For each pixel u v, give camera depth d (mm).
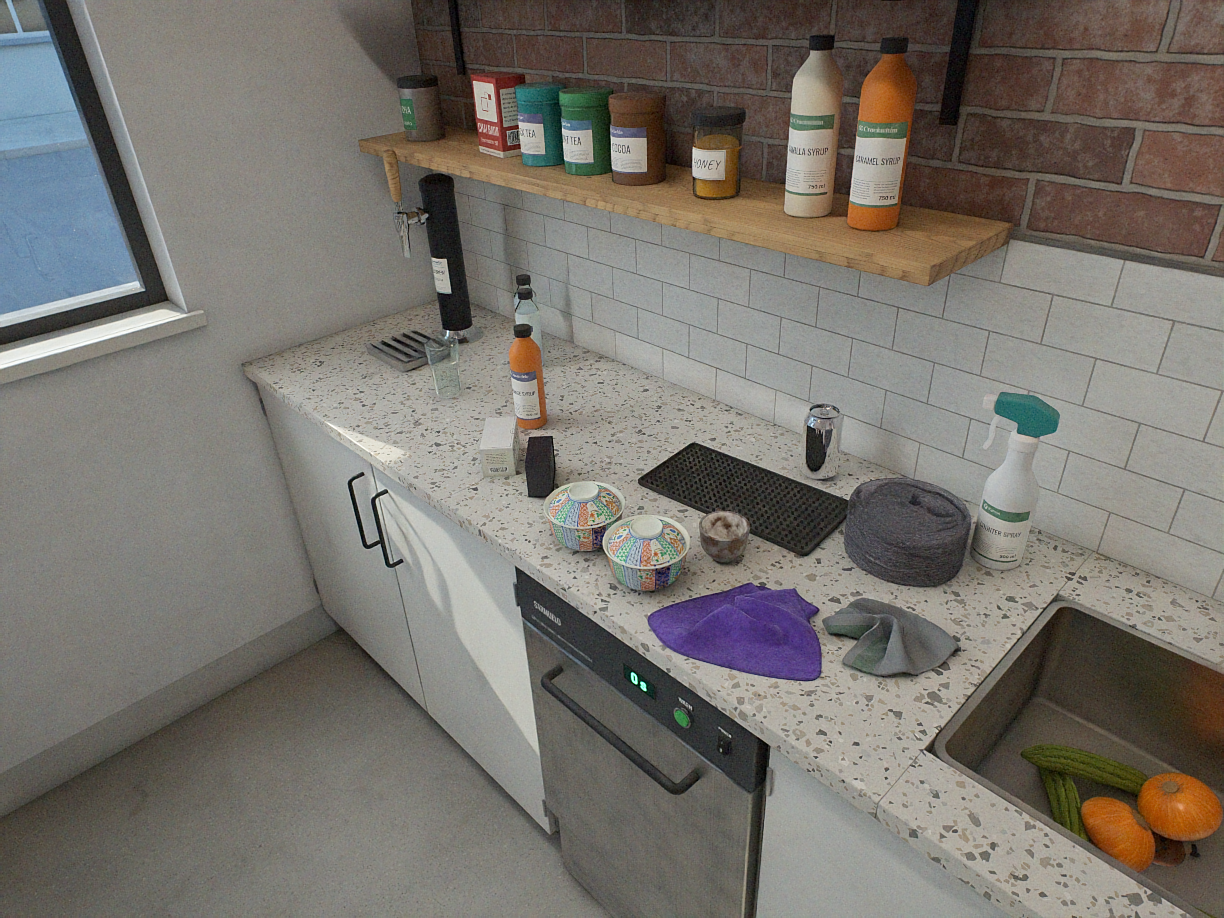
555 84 1573
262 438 2104
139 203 1811
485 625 1575
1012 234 1161
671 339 1754
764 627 1111
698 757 1168
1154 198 1033
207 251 1855
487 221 2078
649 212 1344
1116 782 1098
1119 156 1043
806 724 1002
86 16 1577
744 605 1143
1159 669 1104
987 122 1140
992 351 1250
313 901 1772
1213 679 1057
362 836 1898
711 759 1144
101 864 1868
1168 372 1088
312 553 2270
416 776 2030
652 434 1618
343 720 2191
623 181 1448
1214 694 1064
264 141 1857
